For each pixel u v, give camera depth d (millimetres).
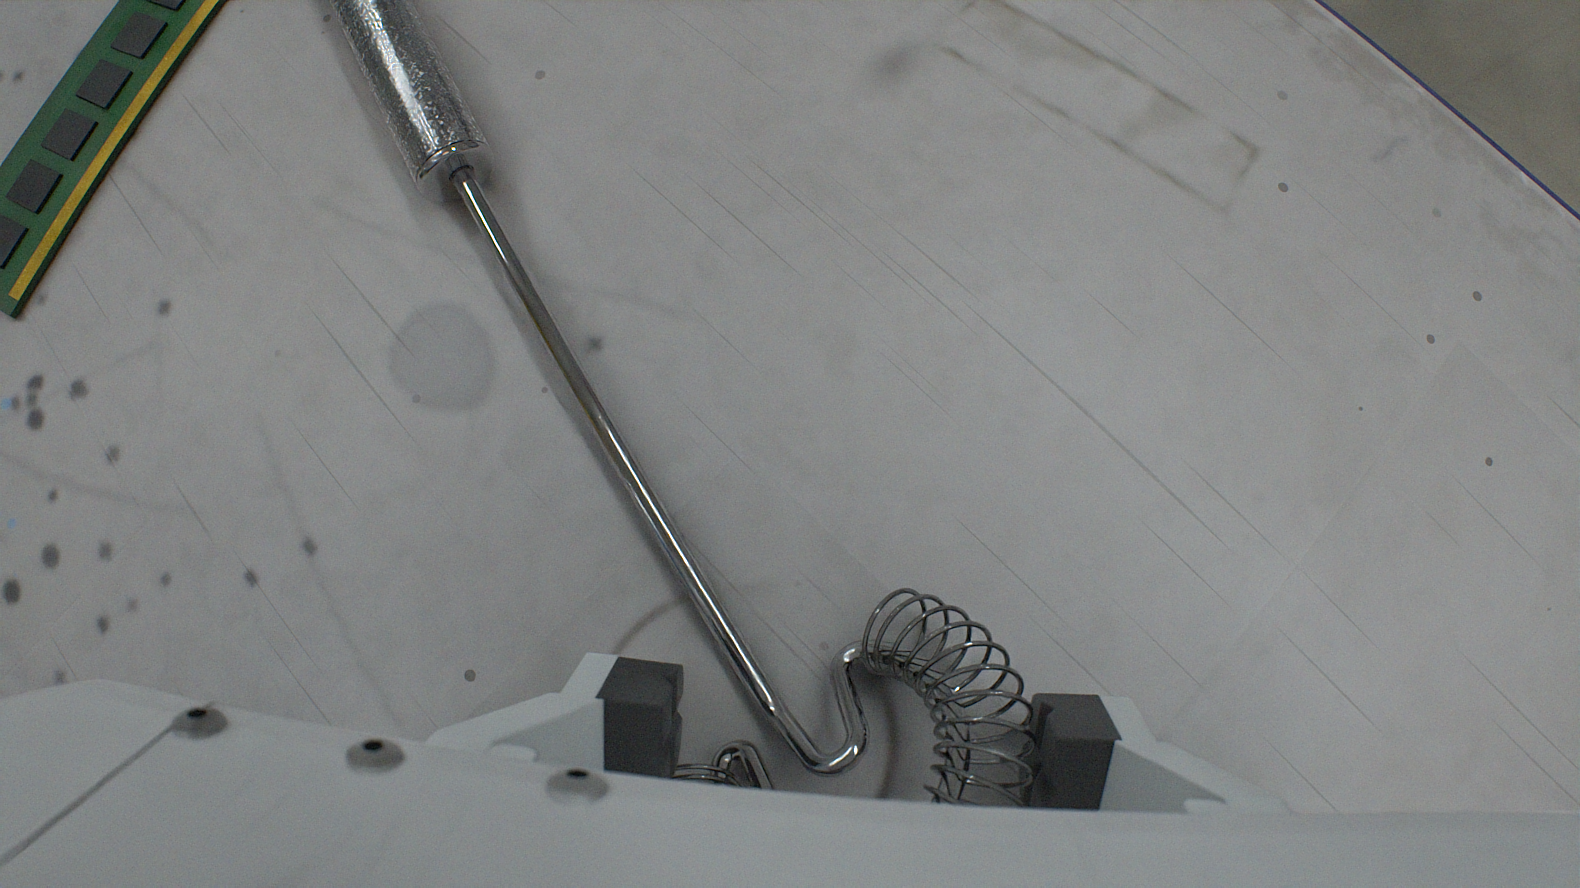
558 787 83
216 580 162
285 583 161
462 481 164
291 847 70
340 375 170
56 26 198
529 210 177
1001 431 163
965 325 168
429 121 164
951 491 160
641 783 89
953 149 176
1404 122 175
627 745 125
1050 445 162
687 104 181
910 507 160
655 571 159
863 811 86
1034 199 173
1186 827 84
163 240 180
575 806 82
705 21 186
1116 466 160
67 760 76
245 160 184
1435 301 165
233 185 183
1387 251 168
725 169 177
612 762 125
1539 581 151
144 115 189
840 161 177
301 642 158
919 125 178
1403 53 1044
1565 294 165
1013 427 163
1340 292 166
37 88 194
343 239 178
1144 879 76
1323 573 154
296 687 156
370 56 169
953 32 183
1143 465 160
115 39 192
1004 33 183
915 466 162
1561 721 145
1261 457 159
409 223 178
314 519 164
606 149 179
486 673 156
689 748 152
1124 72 179
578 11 189
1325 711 148
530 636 157
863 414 164
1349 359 163
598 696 124
